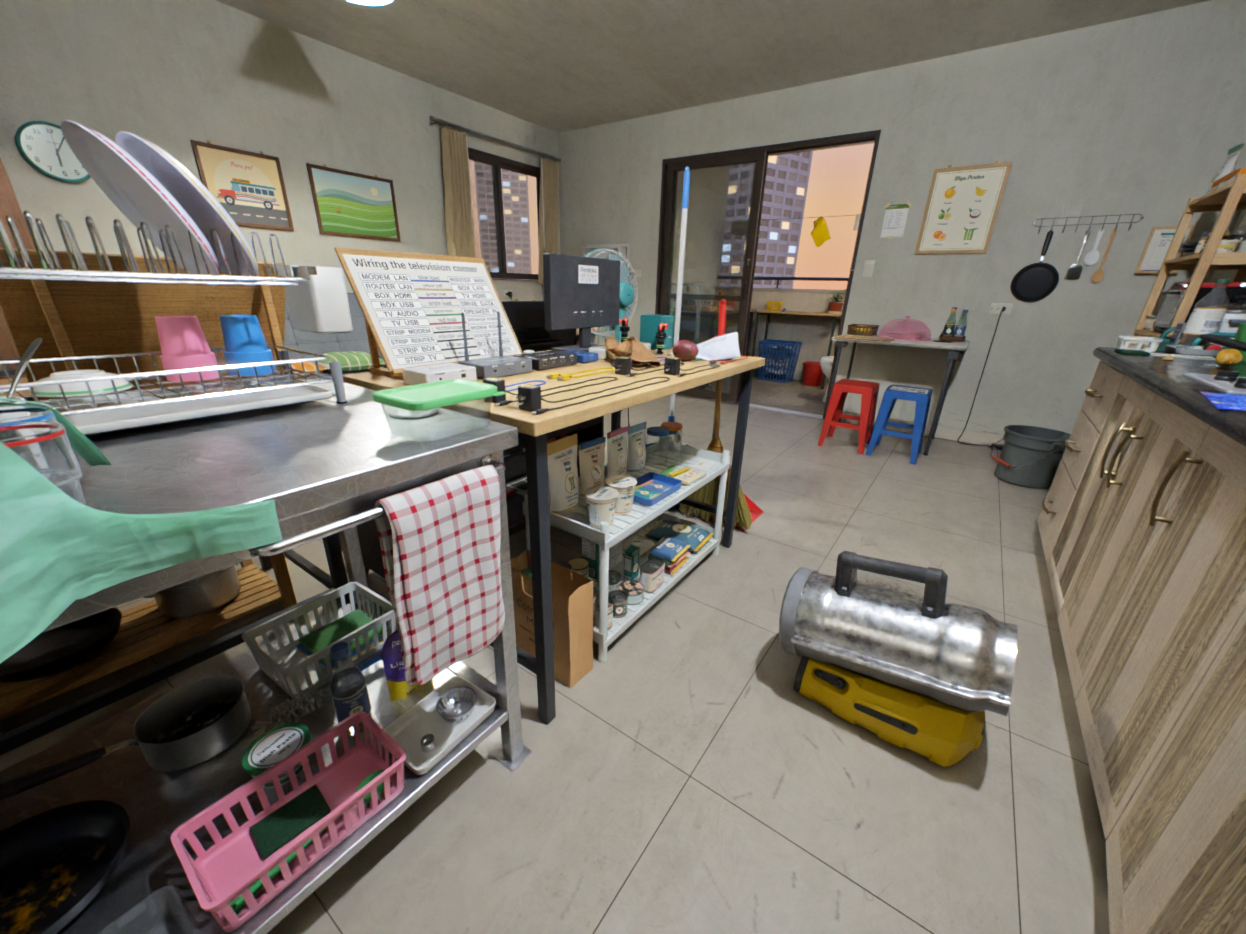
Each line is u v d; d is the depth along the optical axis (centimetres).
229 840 80.2
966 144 319.4
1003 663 100.3
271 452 69.9
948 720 108.4
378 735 91.6
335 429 81.2
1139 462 123.2
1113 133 282.9
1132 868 77.0
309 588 172.4
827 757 115.8
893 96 333.8
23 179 238.7
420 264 131.9
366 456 69.4
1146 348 180.6
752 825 100.7
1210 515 86.1
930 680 105.6
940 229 338.4
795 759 115.0
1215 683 71.7
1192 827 65.2
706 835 98.6
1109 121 282.5
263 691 109.7
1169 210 279.1
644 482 165.3
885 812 104.2
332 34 309.2
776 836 98.9
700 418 410.1
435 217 408.6
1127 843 81.4
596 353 159.2
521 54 326.1
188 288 103.3
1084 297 308.1
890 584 184.7
